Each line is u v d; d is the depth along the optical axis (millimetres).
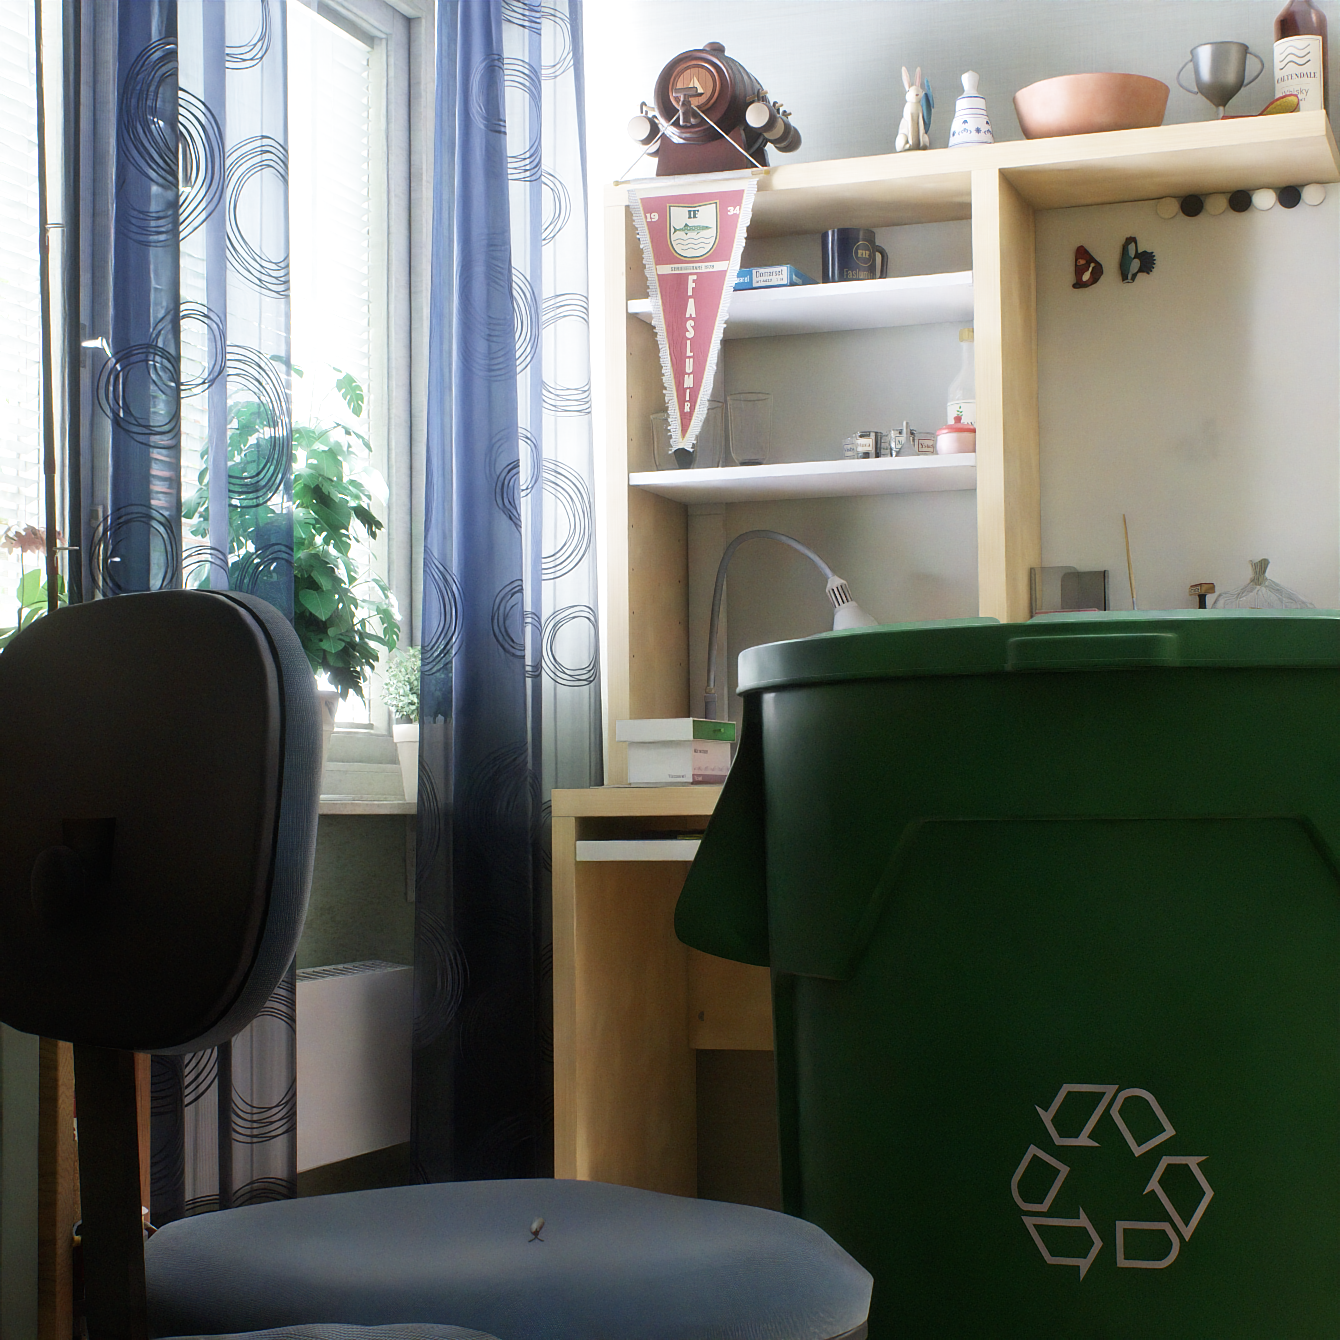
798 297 3560
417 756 3647
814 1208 2009
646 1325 1416
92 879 1437
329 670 3172
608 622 3629
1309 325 3567
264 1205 1683
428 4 4015
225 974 1309
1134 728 1786
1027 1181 1822
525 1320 1387
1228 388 3601
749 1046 3781
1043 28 3776
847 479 3599
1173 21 3709
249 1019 1333
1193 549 3606
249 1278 1474
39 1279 1896
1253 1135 1786
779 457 3847
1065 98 3449
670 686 3784
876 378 3801
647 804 3360
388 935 3753
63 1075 1906
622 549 3628
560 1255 1474
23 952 1491
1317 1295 1788
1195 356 3620
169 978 1353
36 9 1969
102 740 1451
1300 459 3561
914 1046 1882
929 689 1856
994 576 3438
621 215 3657
